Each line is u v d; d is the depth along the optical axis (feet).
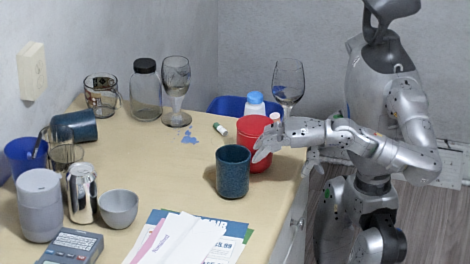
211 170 7.973
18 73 7.768
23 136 8.047
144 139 8.335
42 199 6.962
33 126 8.195
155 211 7.515
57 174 7.103
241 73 13.326
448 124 12.859
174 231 7.199
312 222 12.421
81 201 7.247
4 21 7.438
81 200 7.243
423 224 12.415
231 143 8.299
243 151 7.632
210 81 13.127
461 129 12.843
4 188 7.745
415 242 12.120
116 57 9.737
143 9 10.255
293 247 8.455
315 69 12.994
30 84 7.793
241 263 7.035
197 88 12.595
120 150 8.195
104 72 9.498
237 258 7.077
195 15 12.025
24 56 7.678
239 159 7.684
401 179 13.176
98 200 7.278
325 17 12.593
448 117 12.810
